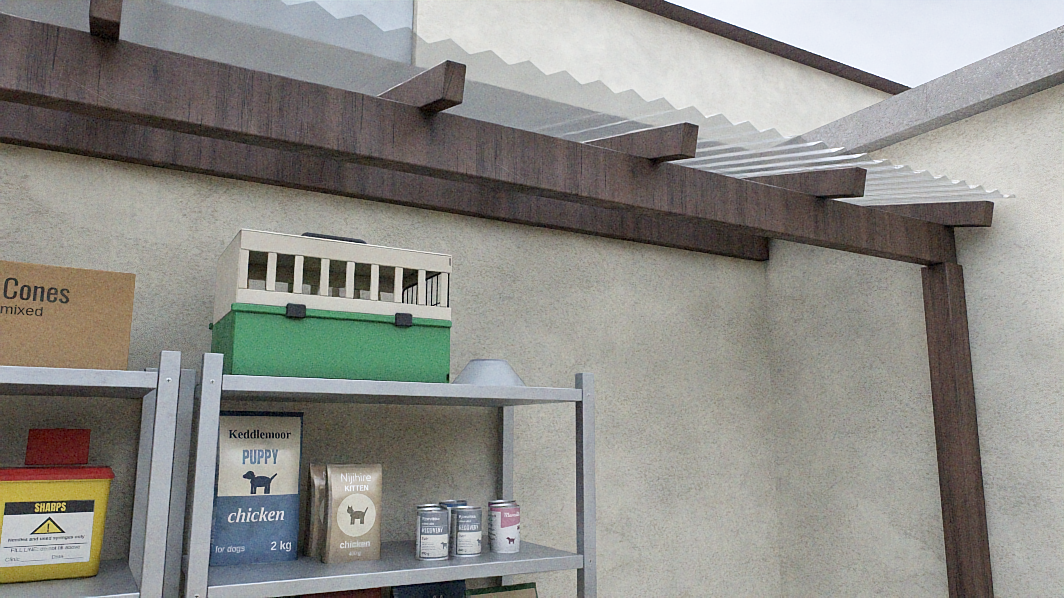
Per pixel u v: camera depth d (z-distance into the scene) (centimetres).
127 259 186.1
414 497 212.6
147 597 137.1
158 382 143.2
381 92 170.9
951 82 226.0
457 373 224.5
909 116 236.9
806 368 272.5
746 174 220.8
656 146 170.0
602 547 240.0
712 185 181.2
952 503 212.8
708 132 176.7
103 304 149.4
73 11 135.7
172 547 176.9
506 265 237.9
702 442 266.0
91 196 184.3
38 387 142.2
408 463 213.2
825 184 196.4
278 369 160.3
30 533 146.7
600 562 238.8
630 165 169.8
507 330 234.7
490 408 228.0
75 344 145.9
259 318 160.0
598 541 239.6
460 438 221.9
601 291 254.3
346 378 167.1
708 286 278.1
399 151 142.8
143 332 185.5
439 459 217.8
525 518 228.4
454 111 187.1
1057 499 199.2
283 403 199.1
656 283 266.4
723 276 282.5
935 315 221.9
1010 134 217.7
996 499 212.4
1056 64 201.1
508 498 220.5
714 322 277.0
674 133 164.9
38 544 147.2
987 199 221.8
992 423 215.1
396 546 195.5
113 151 184.0
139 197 189.5
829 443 261.4
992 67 215.8
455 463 220.0
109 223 185.3
